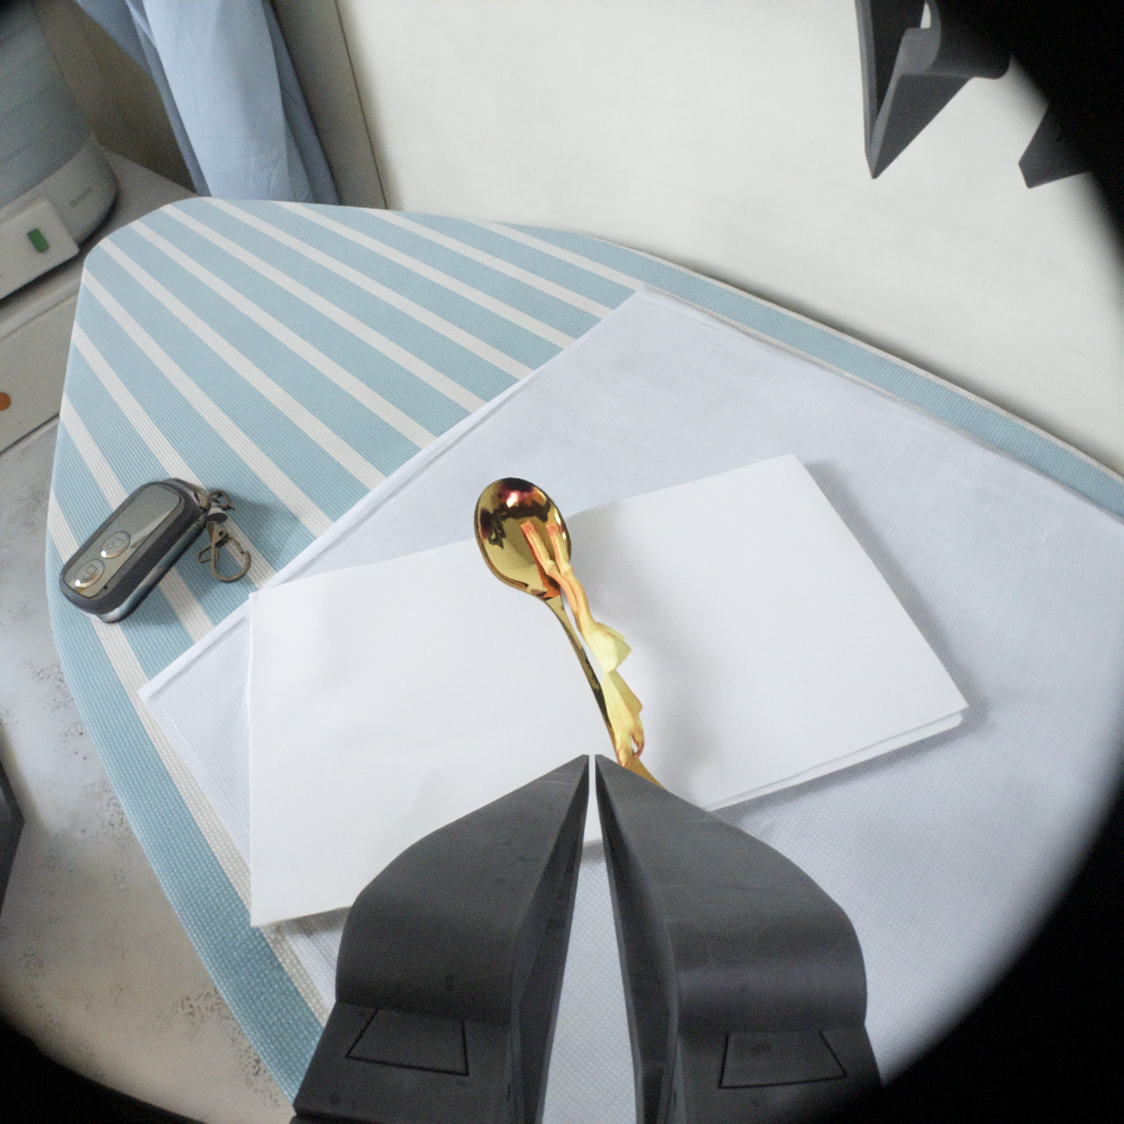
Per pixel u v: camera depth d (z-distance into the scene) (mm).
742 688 168
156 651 206
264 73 427
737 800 151
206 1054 201
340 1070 52
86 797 270
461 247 344
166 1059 200
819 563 188
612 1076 121
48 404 616
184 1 381
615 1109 117
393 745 172
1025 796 141
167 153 918
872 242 253
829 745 155
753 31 232
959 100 190
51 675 314
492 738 169
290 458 256
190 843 165
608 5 271
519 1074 61
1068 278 197
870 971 125
